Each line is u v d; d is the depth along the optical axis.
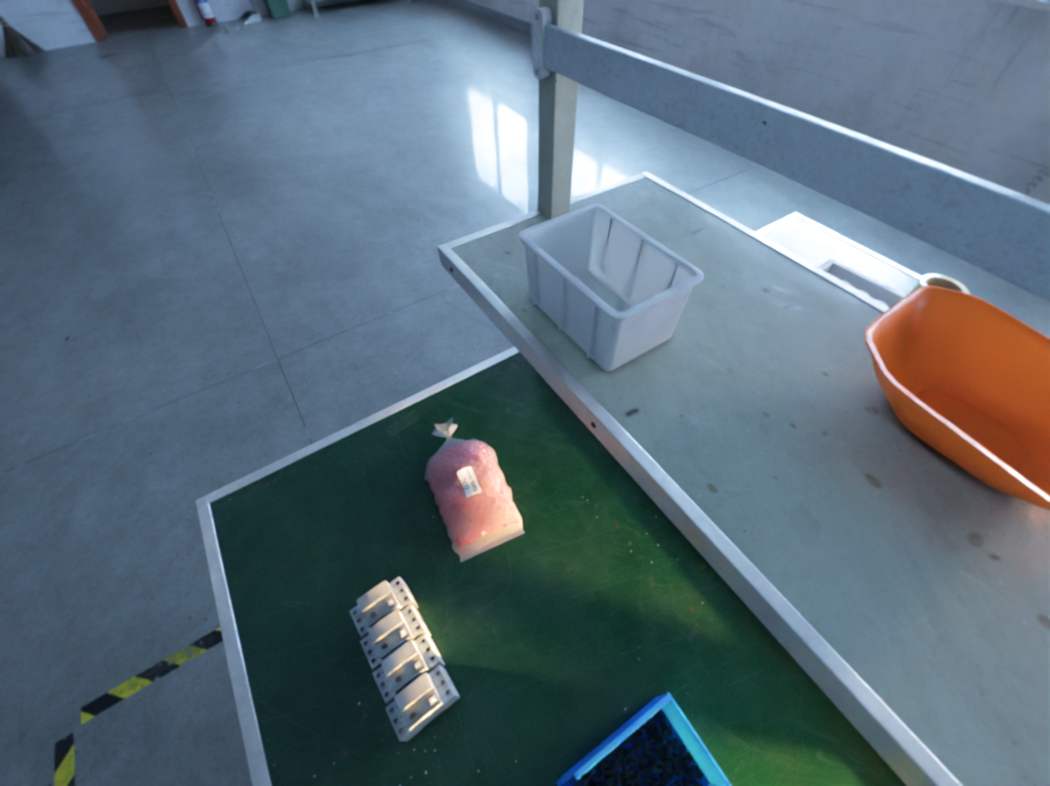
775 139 0.368
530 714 0.593
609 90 0.493
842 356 0.536
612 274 0.603
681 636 0.648
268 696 0.609
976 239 0.288
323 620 0.668
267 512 0.778
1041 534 0.397
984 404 0.481
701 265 0.653
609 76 0.484
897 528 0.402
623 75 0.468
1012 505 0.414
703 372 0.523
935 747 0.305
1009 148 2.499
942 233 0.302
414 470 0.825
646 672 0.621
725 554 0.389
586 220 0.578
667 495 0.427
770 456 0.451
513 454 0.844
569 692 0.608
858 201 0.337
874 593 0.368
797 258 0.659
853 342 0.551
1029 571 0.377
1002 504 0.415
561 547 0.732
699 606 0.673
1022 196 0.267
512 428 0.881
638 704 0.598
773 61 3.327
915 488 0.427
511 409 0.910
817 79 3.142
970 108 2.560
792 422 0.477
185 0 5.852
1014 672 0.331
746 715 0.588
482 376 0.967
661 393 0.504
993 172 2.599
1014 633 0.347
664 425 0.476
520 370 0.977
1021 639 0.345
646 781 0.539
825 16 2.939
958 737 0.308
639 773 0.546
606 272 0.612
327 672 0.626
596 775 0.550
